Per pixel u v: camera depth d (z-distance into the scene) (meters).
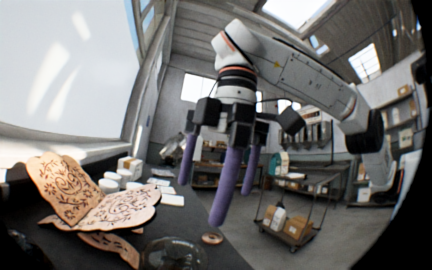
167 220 0.334
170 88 3.766
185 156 0.203
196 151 1.551
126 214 0.165
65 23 0.323
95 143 0.711
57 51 0.330
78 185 0.208
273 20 2.357
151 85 2.137
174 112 3.573
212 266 0.124
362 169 0.693
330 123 1.940
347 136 0.166
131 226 0.126
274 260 0.384
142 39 1.401
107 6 0.576
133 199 0.236
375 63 1.803
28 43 0.170
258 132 0.199
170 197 0.539
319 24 1.879
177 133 3.410
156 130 3.311
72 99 0.496
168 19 2.097
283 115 0.120
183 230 0.285
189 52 3.992
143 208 0.187
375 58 1.658
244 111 0.113
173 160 1.693
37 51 0.223
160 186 0.681
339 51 2.273
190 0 2.208
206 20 2.794
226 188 0.100
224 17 2.268
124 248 0.125
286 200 1.816
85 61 0.554
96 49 0.630
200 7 2.136
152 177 0.828
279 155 1.391
